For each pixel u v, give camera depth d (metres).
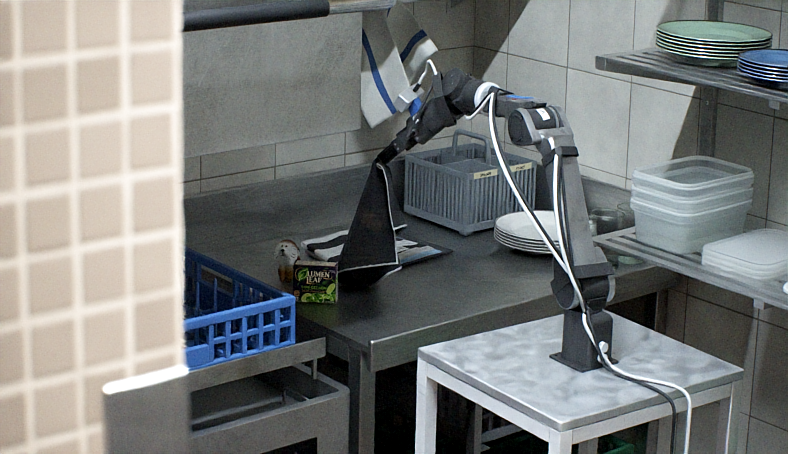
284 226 3.622
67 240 0.637
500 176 3.688
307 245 3.465
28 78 0.612
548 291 3.302
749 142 3.312
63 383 0.649
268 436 2.823
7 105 0.608
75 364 0.651
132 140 0.648
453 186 3.664
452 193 3.670
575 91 3.689
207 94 2.597
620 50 3.561
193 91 2.578
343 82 2.772
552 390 2.708
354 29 2.764
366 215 3.219
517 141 2.879
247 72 2.638
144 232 0.660
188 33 2.550
